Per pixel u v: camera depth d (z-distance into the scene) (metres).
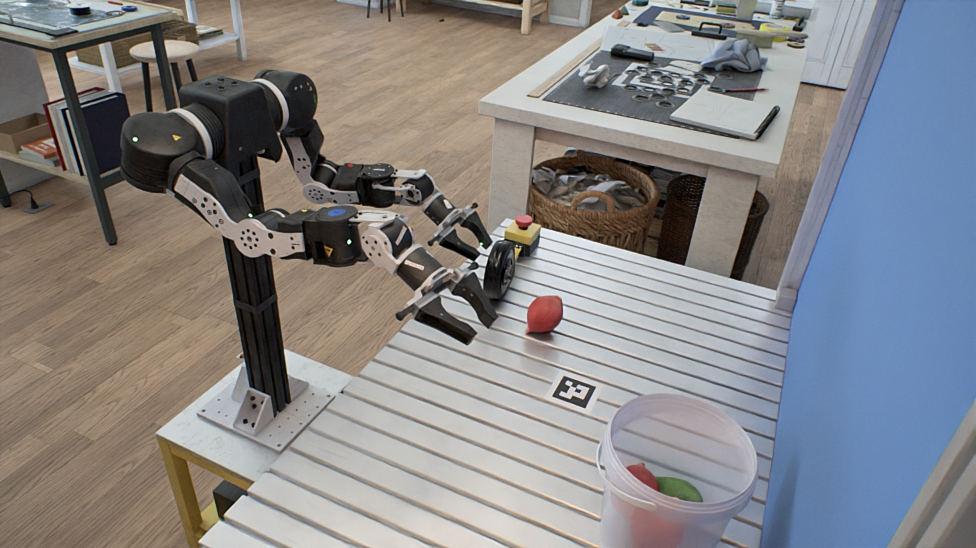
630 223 2.264
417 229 3.274
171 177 1.058
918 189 0.670
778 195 3.824
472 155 4.043
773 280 3.074
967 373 0.409
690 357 1.344
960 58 0.657
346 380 1.687
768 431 1.185
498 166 2.266
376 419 1.155
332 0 7.210
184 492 1.606
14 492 1.913
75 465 2.003
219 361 2.414
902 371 0.543
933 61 0.781
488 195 3.618
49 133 3.132
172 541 1.814
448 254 3.100
